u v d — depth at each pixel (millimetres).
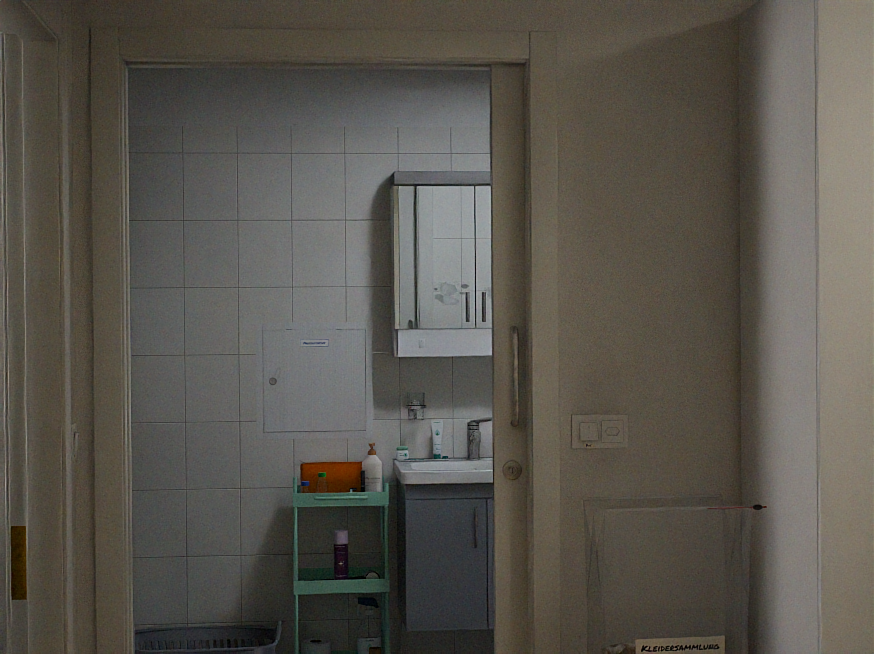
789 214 3517
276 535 5775
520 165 3921
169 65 3888
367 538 5806
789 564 3539
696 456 3919
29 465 3529
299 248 5772
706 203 3914
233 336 5752
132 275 5716
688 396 3915
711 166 3915
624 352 3899
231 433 5755
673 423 3912
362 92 5788
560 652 3881
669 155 3904
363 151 5790
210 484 5750
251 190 5753
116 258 3768
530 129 3860
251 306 5757
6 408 3549
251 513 5765
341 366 5789
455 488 5382
